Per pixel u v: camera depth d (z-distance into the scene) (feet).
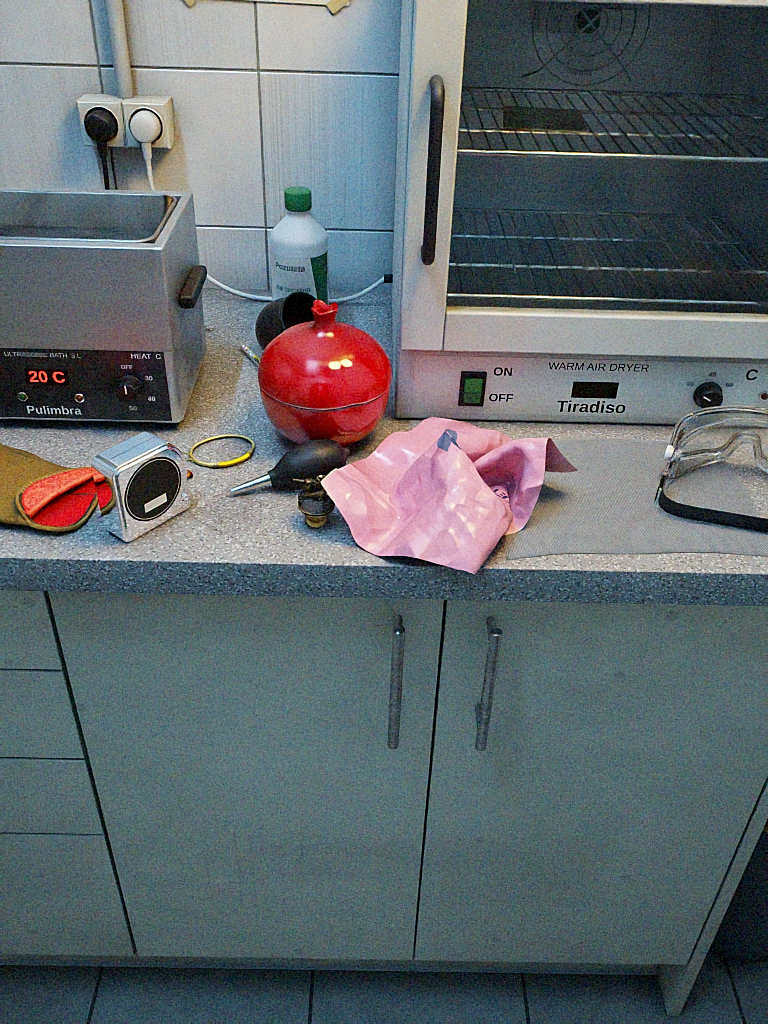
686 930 4.124
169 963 4.705
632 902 3.993
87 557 2.709
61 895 3.973
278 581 2.751
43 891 3.955
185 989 4.640
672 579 2.742
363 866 3.840
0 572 2.733
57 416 3.241
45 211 3.340
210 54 3.755
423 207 2.869
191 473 3.041
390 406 3.480
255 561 2.714
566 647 3.091
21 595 2.961
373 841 3.737
